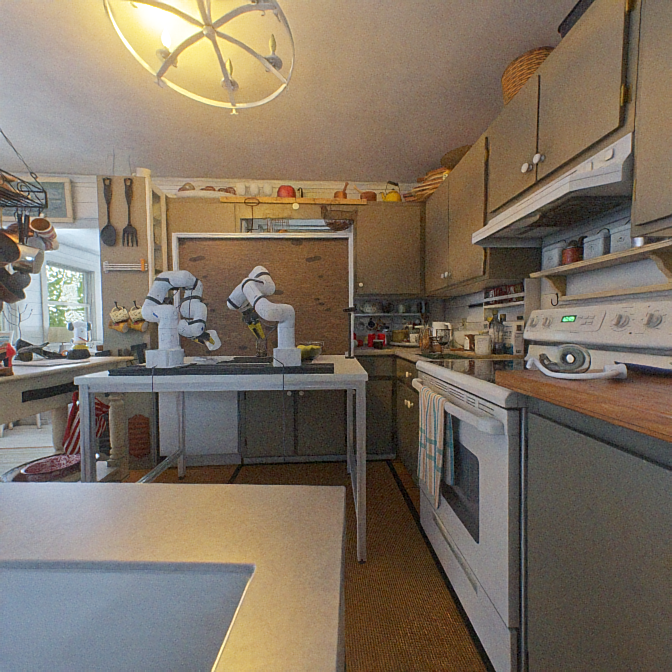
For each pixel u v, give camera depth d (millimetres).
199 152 2433
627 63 944
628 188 1099
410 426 2019
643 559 520
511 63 1563
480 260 1741
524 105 1372
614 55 964
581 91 1080
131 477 2245
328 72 1680
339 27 1434
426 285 2622
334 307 2233
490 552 932
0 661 327
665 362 983
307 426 2368
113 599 319
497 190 1574
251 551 332
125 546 343
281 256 2212
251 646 236
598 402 515
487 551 949
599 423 614
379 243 2661
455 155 2498
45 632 324
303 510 404
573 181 983
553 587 719
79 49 1553
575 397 561
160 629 318
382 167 2671
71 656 323
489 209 1682
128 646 320
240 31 1452
